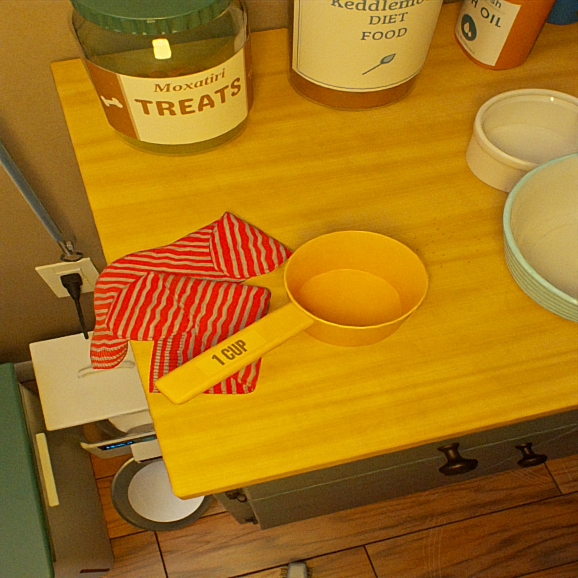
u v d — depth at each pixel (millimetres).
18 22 568
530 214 480
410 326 472
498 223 516
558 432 689
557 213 494
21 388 960
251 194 526
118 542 1220
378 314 473
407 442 433
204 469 421
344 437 432
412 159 545
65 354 1045
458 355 461
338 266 485
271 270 485
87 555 1029
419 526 1241
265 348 406
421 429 436
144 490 1262
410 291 457
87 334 1040
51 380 1024
